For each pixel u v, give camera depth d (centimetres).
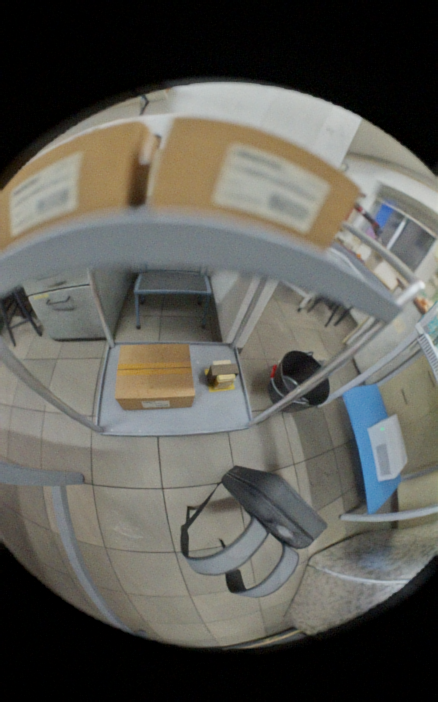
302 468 82.1
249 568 45.6
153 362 62.4
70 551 17.7
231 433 84.5
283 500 32.4
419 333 40.9
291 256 10.8
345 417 108.1
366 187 94.4
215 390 77.8
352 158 73.0
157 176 8.1
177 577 36.5
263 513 31.0
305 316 159.4
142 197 14.5
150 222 7.4
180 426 65.9
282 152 6.4
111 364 70.6
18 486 28.6
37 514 26.8
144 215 6.9
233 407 75.9
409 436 77.4
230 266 11.2
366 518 48.2
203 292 96.5
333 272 12.1
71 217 8.0
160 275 96.2
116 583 22.3
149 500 57.7
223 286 103.2
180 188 9.7
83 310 66.1
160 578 33.8
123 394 53.2
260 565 47.1
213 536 54.6
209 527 57.0
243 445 82.6
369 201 105.2
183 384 61.1
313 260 11.1
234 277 84.7
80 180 5.1
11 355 13.3
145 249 8.9
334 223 12.7
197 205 11.5
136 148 5.1
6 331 65.1
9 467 12.9
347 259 24.7
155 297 120.8
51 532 25.2
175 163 7.3
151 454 69.4
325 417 103.7
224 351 90.6
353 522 64.4
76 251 7.1
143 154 7.2
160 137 9.2
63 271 7.8
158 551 43.9
